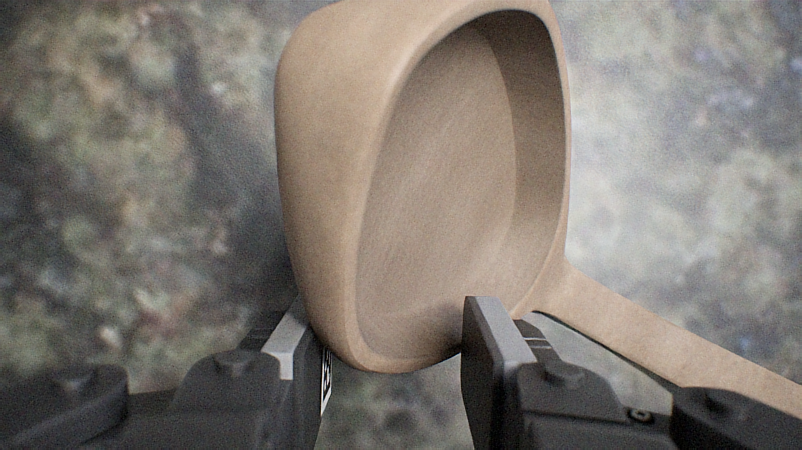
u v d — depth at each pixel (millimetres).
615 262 155
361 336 86
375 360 94
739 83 162
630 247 155
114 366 71
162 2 147
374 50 61
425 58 91
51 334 139
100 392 64
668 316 155
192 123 146
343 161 64
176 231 143
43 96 142
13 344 138
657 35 160
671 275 156
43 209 141
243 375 70
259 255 145
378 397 146
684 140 159
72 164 142
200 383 67
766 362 157
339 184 65
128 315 141
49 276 140
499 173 128
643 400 153
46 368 138
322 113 64
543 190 131
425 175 109
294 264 80
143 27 146
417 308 120
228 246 145
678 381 148
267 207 146
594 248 154
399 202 105
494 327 93
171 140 145
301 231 73
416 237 114
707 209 158
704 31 162
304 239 73
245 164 146
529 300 135
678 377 148
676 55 160
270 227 146
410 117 97
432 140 106
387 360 97
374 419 146
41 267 140
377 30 62
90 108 143
